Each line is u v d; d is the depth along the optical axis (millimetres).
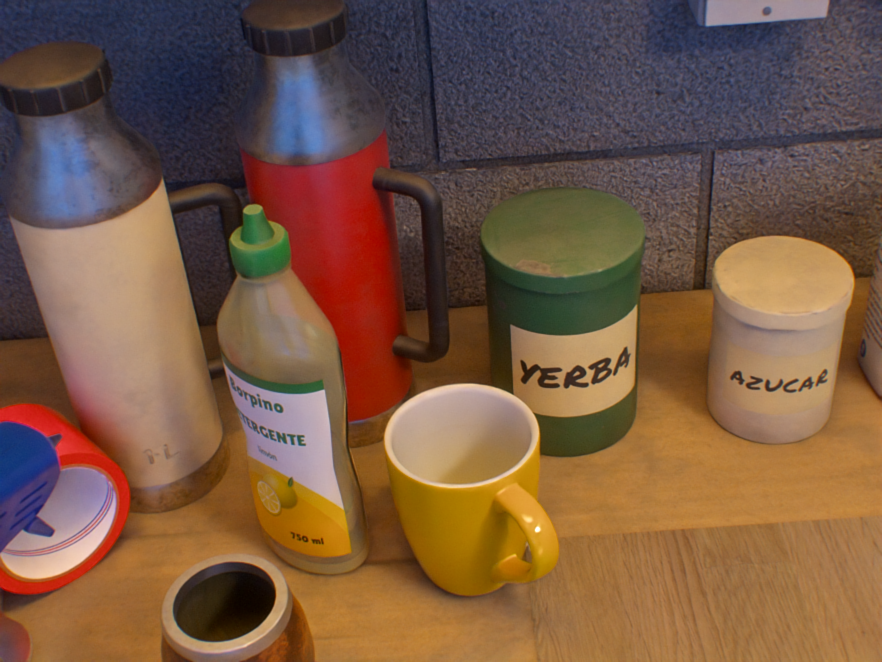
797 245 823
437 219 754
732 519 788
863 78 879
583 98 883
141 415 780
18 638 750
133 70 861
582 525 793
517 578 700
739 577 749
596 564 765
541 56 863
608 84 877
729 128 900
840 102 890
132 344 748
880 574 743
